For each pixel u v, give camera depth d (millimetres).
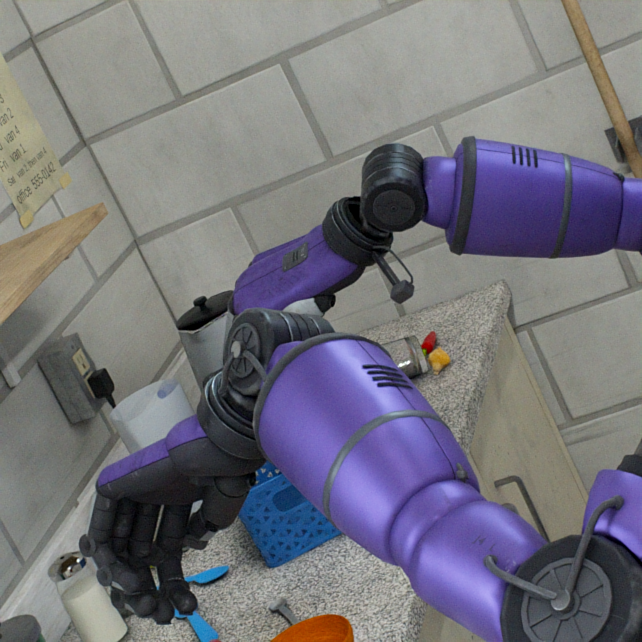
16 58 2818
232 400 1561
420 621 1946
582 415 2945
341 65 2791
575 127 2747
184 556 2382
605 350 2888
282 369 1448
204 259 2982
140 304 2934
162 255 2997
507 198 1968
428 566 1290
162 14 2821
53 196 2776
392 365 1460
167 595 1735
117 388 2753
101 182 2953
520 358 2864
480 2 2701
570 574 1187
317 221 2908
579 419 2951
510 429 2655
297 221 2916
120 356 2800
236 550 2317
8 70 2770
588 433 2956
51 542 2415
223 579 2246
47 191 2753
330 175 2870
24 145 2734
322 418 1398
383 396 1398
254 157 2887
